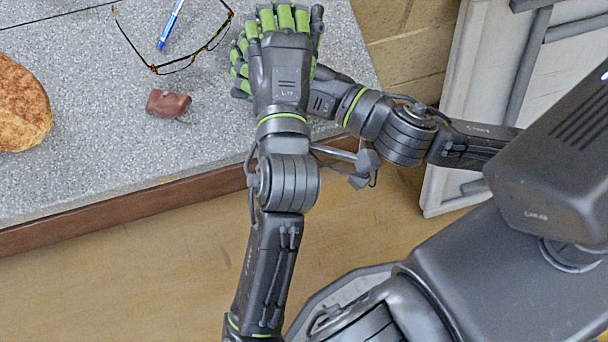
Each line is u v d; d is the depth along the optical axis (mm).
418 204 2318
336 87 1296
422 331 989
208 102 1373
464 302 974
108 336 2166
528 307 978
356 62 1410
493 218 1004
